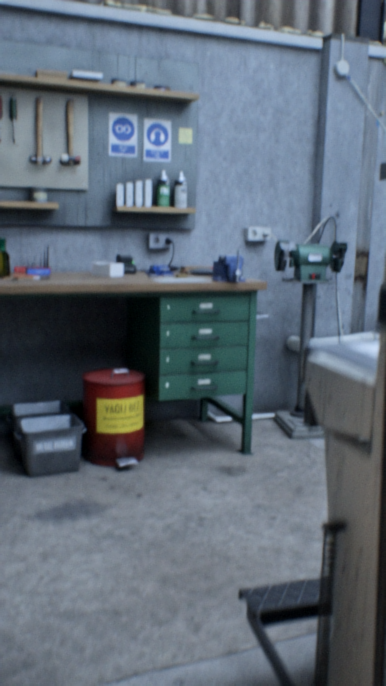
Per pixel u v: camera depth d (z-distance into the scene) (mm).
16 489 2779
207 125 3602
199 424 3752
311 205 3925
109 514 2562
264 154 3756
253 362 3201
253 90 3666
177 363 3048
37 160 3218
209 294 3053
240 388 3194
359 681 1113
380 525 959
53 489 2789
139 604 1961
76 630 1828
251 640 1804
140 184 3417
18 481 2865
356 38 3736
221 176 3683
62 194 3344
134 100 3396
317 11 3805
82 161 3336
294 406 4125
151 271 3430
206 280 3049
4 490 2766
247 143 3707
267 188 3800
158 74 3419
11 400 3464
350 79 3742
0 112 3128
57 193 3334
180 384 3072
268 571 2167
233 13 3631
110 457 3052
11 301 3377
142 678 1642
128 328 3491
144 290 2891
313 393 1228
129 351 3491
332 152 3805
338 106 3768
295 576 2141
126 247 3552
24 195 3276
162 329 2992
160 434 3555
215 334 3095
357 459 1099
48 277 2952
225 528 2468
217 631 1840
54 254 3417
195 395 3111
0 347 3396
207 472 3024
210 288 3006
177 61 3445
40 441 2885
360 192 4018
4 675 1640
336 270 3682
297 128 3805
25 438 2868
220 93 3598
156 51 3431
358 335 4014
